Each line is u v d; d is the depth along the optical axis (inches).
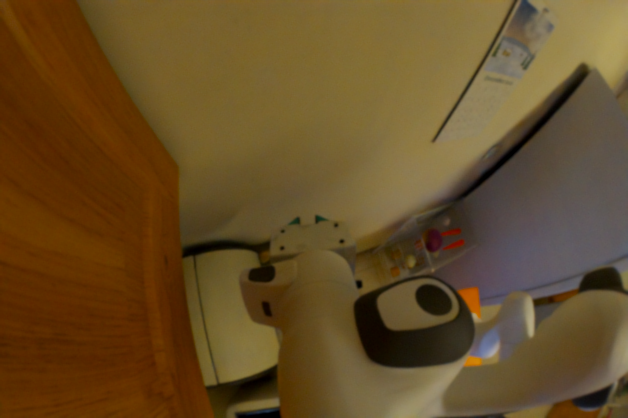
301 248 10.83
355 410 4.14
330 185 22.41
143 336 5.77
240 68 8.78
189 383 7.21
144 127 8.15
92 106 4.39
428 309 5.59
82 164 4.12
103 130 5.10
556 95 15.69
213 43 7.18
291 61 9.35
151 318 6.57
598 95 8.39
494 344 18.28
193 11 5.62
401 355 4.92
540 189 23.48
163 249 8.60
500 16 7.35
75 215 3.67
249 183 17.52
